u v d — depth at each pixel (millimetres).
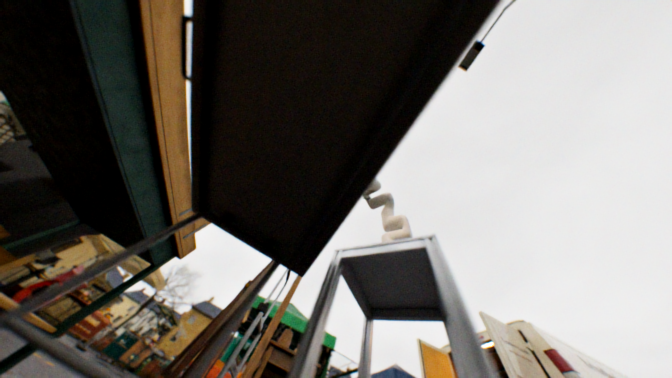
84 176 741
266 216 575
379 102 336
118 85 517
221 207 614
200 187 564
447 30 246
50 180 1040
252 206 569
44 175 1030
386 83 318
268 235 622
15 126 3161
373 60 305
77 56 432
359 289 685
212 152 502
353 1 272
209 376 2878
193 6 329
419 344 2421
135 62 525
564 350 1680
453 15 237
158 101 616
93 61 445
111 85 502
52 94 532
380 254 541
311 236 534
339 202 475
